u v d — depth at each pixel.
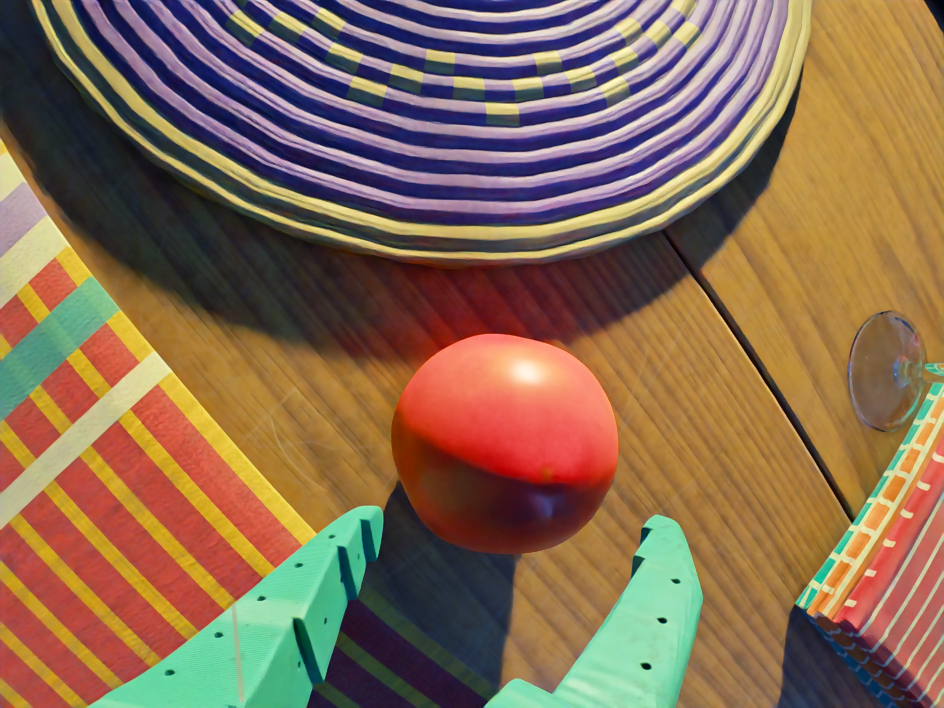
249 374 0.149
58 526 0.133
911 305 0.212
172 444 0.142
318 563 0.098
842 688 0.206
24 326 0.131
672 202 0.175
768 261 0.191
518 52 0.162
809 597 0.194
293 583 0.092
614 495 0.176
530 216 0.163
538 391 0.120
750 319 0.189
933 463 0.193
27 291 0.131
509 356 0.125
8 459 0.130
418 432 0.123
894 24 0.213
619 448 0.176
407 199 0.154
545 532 0.120
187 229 0.144
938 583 0.190
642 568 0.093
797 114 0.195
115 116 0.134
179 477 0.142
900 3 0.214
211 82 0.141
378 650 0.155
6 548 0.129
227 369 0.147
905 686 0.189
